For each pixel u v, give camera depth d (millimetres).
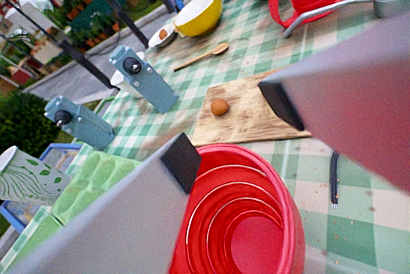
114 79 424
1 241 1809
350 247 126
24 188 293
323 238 135
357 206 135
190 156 84
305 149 176
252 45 313
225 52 346
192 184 71
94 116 382
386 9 198
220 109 238
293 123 58
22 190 292
